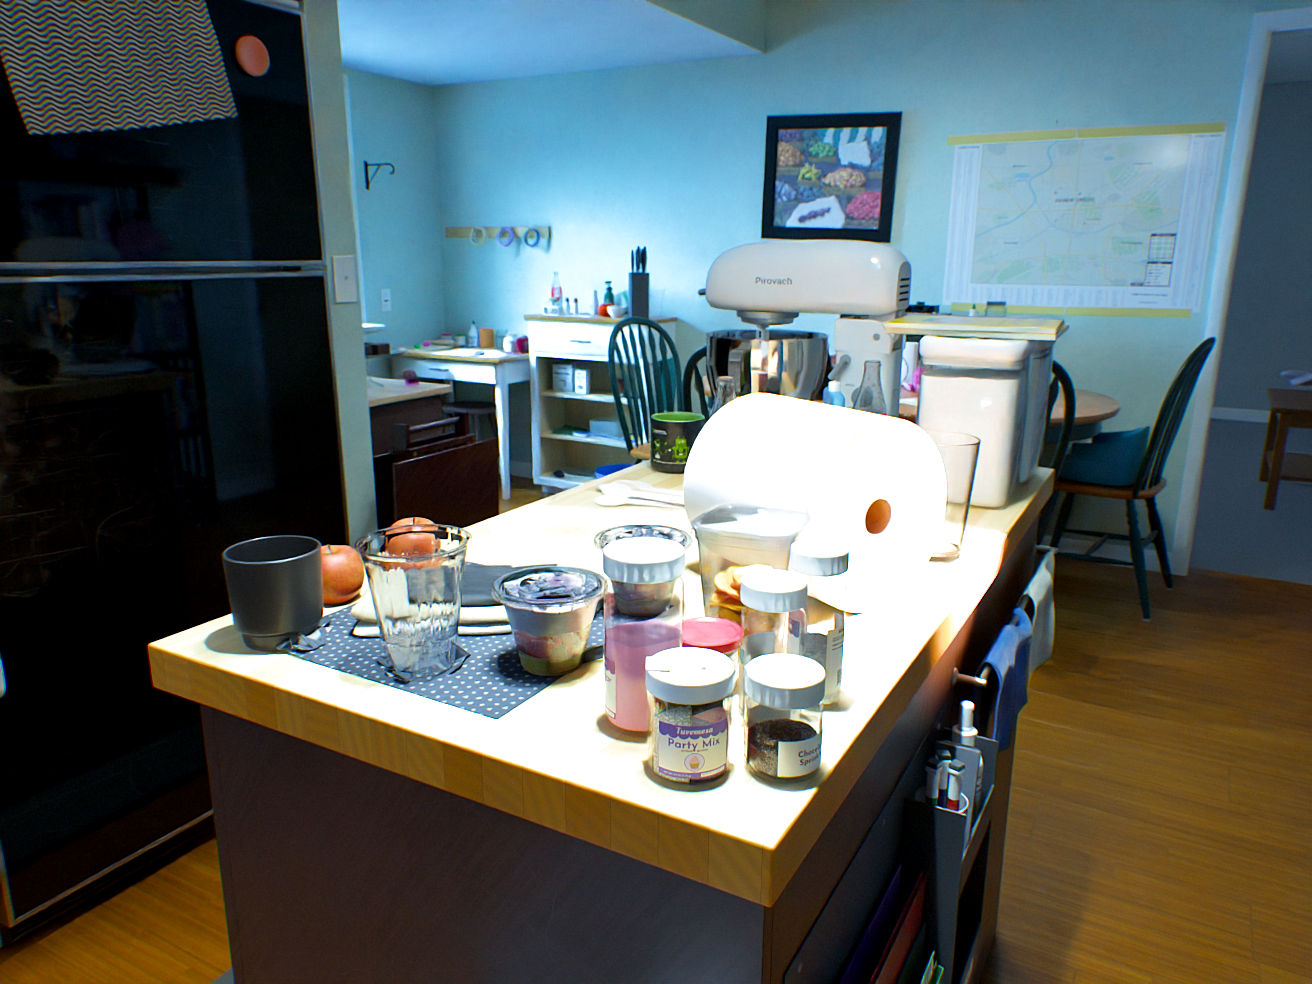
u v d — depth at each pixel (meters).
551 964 0.757
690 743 0.656
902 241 4.153
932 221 4.075
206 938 1.822
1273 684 2.918
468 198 5.244
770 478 0.953
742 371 1.633
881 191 4.128
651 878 0.686
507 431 4.901
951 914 0.977
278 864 0.914
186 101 1.781
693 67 4.448
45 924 1.861
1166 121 3.590
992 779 1.101
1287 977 1.749
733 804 0.644
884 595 0.996
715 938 0.669
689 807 0.640
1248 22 3.410
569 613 0.804
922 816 0.969
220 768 0.927
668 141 4.590
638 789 0.661
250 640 0.879
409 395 2.838
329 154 2.352
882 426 0.940
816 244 1.588
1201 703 2.791
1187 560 3.876
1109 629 3.326
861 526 0.954
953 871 0.966
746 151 4.410
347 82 4.689
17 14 1.526
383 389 2.895
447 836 0.786
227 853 0.954
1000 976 1.739
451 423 2.838
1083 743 2.558
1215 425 7.215
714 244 4.588
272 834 0.908
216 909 1.901
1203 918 1.897
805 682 0.655
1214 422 7.340
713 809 0.638
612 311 4.588
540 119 4.912
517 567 1.095
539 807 0.691
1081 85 3.699
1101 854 2.091
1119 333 3.819
